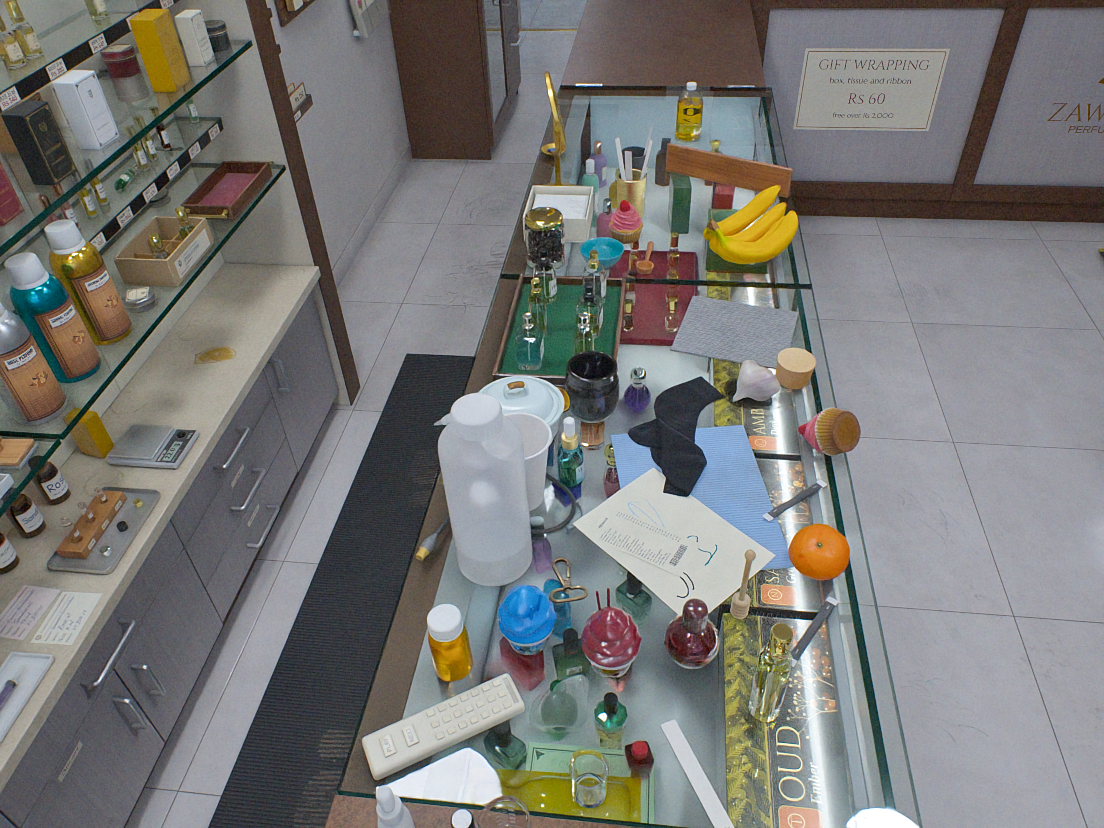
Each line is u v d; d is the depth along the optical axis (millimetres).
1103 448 2367
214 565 1889
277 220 2211
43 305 1348
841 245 3258
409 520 2249
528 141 4110
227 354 1993
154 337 2015
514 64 4331
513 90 4341
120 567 1512
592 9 2787
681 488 1101
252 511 2058
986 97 3029
